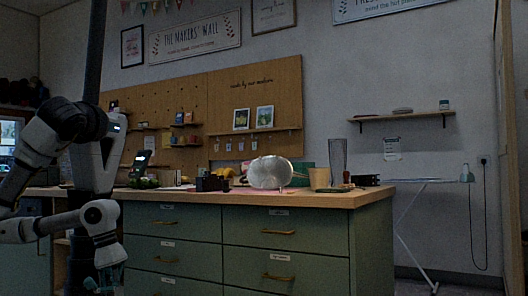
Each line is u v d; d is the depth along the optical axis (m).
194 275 1.412
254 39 4.158
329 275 1.139
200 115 4.464
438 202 3.177
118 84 5.322
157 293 1.491
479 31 3.039
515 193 1.948
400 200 3.337
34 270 1.976
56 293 1.901
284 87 3.892
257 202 1.240
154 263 1.522
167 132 4.691
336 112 3.657
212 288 1.368
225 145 4.268
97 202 0.993
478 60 3.040
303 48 3.849
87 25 5.718
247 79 4.130
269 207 1.251
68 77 5.948
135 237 1.581
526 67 2.872
